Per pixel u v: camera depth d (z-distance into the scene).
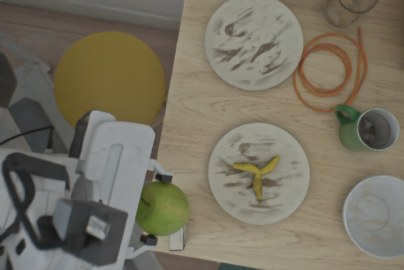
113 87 1.099
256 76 0.793
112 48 1.111
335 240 0.771
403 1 0.818
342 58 0.801
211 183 0.762
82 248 0.303
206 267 1.494
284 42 0.800
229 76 0.787
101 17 1.568
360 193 0.762
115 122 0.440
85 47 1.111
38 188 0.371
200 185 0.780
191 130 0.791
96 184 0.427
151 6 1.405
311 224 0.773
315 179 0.782
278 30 0.804
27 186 0.358
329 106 0.796
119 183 0.448
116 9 1.464
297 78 0.802
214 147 0.787
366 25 0.813
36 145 1.286
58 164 0.397
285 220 0.774
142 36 1.580
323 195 0.779
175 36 1.581
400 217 0.752
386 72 0.803
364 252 0.769
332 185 0.781
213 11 0.815
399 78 0.802
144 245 0.486
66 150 1.378
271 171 0.757
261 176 0.758
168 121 0.792
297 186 0.768
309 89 0.794
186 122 0.792
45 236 0.352
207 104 0.796
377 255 0.704
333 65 0.804
